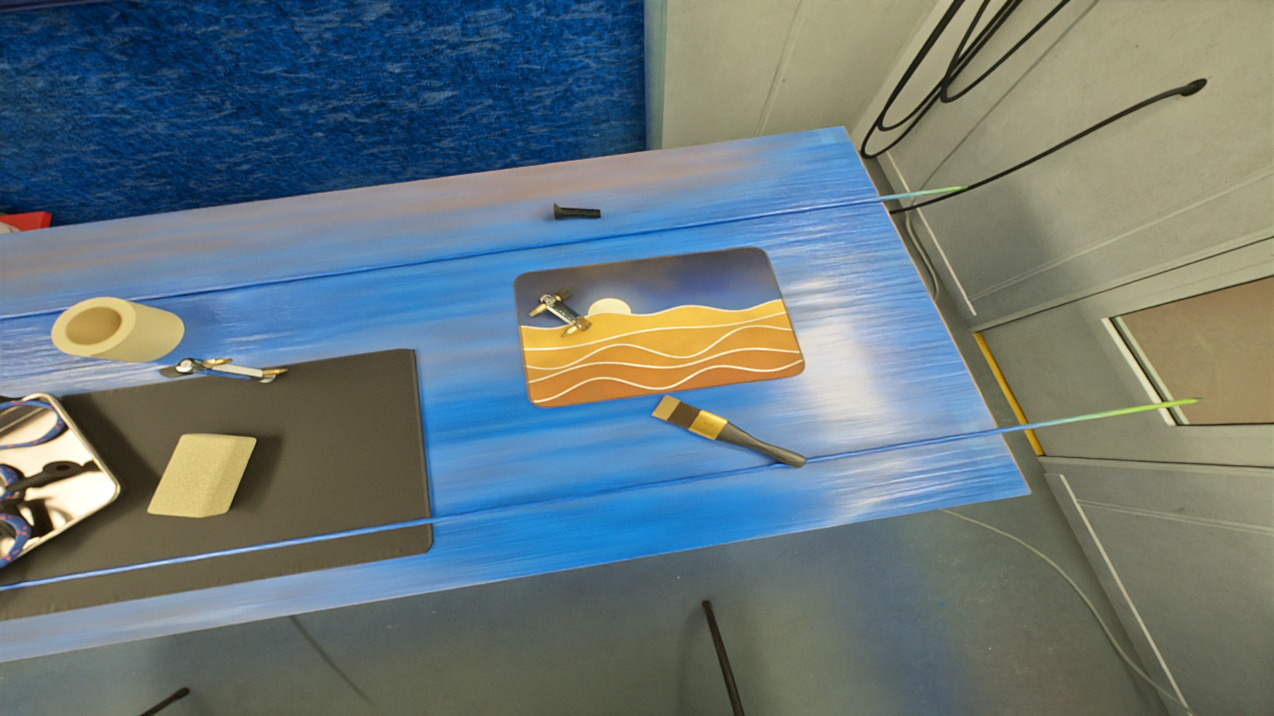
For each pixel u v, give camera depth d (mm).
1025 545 1106
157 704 977
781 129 1386
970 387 477
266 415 471
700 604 1080
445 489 449
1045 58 912
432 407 476
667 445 461
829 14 1008
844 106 1324
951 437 454
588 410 473
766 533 433
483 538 434
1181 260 778
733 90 1193
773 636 1057
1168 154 761
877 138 1427
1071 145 906
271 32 716
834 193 558
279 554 428
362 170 1067
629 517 439
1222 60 671
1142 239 828
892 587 1087
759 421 468
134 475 452
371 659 1050
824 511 439
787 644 1051
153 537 434
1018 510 1140
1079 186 911
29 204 1011
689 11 949
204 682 1038
